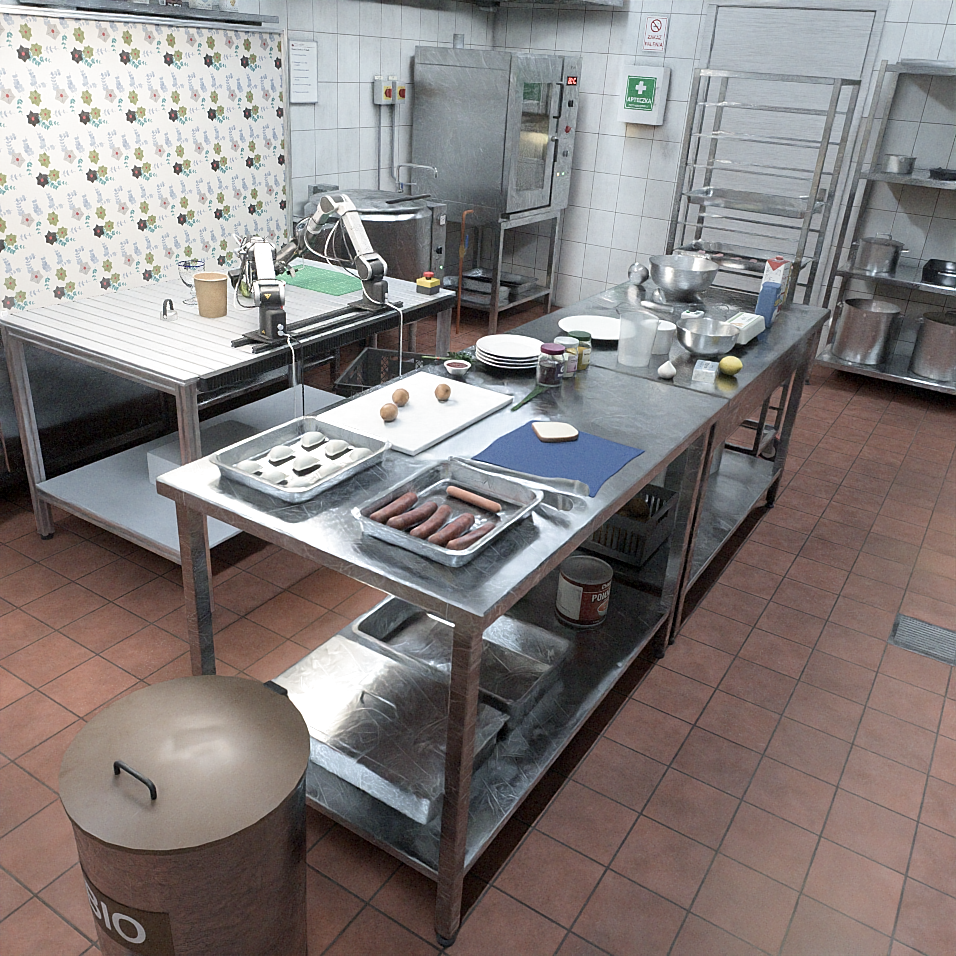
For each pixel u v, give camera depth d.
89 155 2.965
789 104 5.329
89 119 2.928
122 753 1.481
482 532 1.604
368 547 1.590
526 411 2.247
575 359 2.474
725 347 2.698
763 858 2.102
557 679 2.329
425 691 2.110
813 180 3.389
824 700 2.648
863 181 5.254
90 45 2.859
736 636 2.919
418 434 2.032
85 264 3.068
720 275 5.912
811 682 2.723
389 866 2.016
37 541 3.186
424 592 1.477
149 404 3.687
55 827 2.057
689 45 5.518
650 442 2.113
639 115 5.705
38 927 1.827
